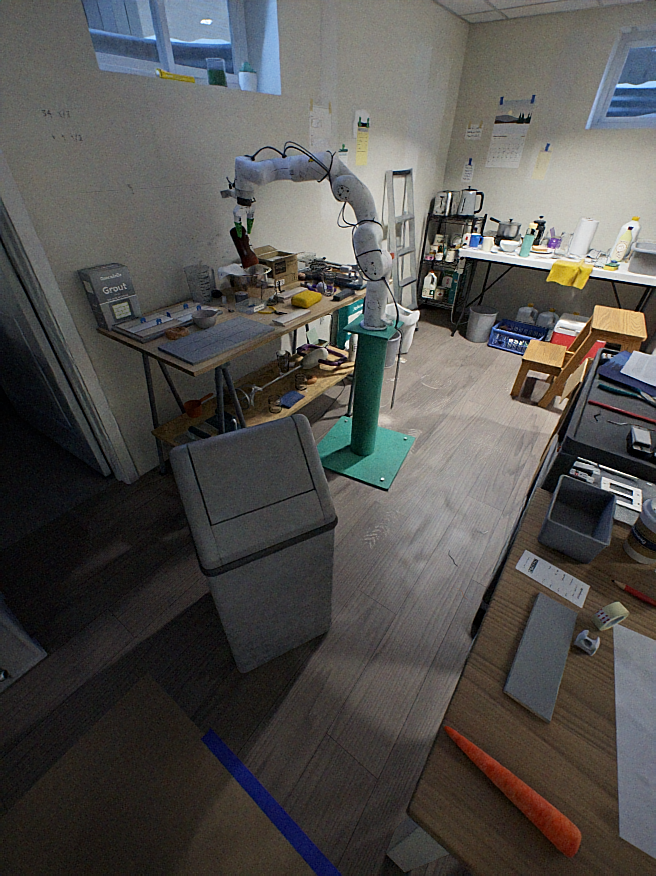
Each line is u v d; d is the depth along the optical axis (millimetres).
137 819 977
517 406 2570
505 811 463
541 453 2178
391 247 2977
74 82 1197
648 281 2473
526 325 3320
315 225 2343
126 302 1492
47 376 1643
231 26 1713
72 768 1054
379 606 1440
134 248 1531
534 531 802
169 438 1754
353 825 975
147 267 1602
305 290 1805
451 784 482
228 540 858
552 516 831
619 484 1266
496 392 2713
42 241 1282
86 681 1225
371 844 949
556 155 2974
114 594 1462
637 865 429
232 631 1051
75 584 1492
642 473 807
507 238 3108
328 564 1083
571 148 2905
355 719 1155
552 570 728
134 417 1821
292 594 1086
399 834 830
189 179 1606
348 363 2384
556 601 678
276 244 2141
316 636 1330
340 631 1364
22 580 1502
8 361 1876
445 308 4105
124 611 1410
